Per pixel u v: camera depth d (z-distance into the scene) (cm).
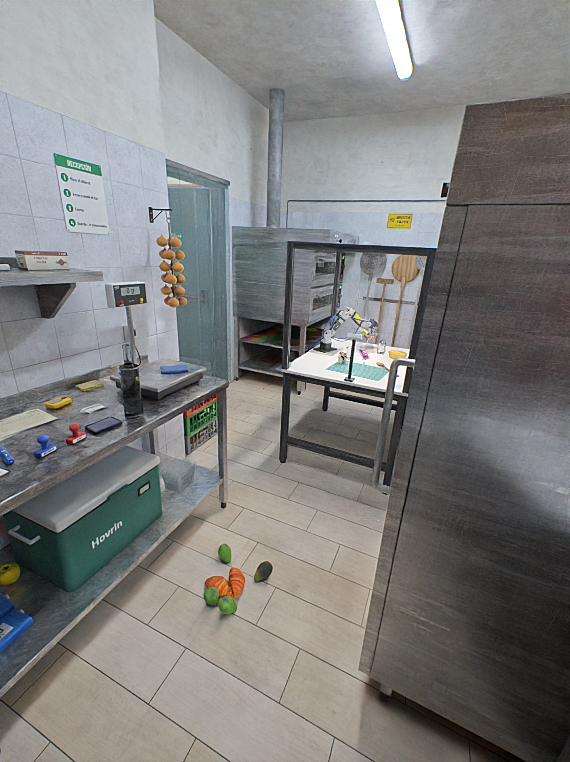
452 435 86.5
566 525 82.3
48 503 134.6
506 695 103.5
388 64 284.2
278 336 435.3
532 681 98.6
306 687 133.0
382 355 288.0
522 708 102.6
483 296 74.8
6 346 143.9
